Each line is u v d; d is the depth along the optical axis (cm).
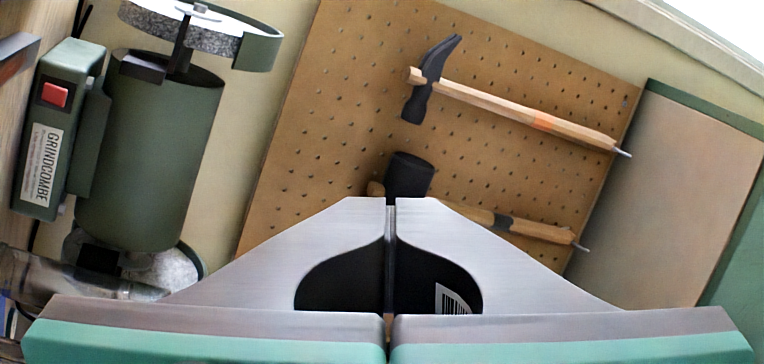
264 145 81.5
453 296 11.2
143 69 50.5
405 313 12.4
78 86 53.1
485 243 11.9
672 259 79.5
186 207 64.0
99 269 55.7
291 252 11.3
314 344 7.0
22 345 6.7
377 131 82.5
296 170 81.3
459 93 77.4
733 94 98.9
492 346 7.0
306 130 80.3
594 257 94.1
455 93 77.2
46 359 6.7
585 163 92.3
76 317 7.1
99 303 7.5
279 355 6.8
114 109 56.6
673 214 81.5
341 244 11.7
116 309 7.4
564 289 10.2
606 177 96.8
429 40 80.5
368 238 12.0
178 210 62.3
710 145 78.1
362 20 77.5
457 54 82.0
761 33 171.0
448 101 83.7
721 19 188.6
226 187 81.9
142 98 55.9
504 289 10.2
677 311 7.6
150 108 56.2
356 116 81.2
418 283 11.9
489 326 7.4
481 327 7.4
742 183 71.6
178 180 60.4
